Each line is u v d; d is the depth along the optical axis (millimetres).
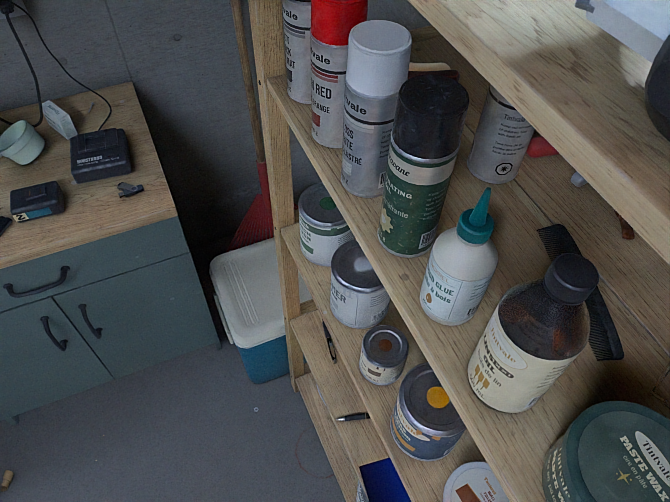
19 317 1322
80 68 1428
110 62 1449
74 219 1203
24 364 1469
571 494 405
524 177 692
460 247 482
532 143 701
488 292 584
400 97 468
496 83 307
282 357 1714
